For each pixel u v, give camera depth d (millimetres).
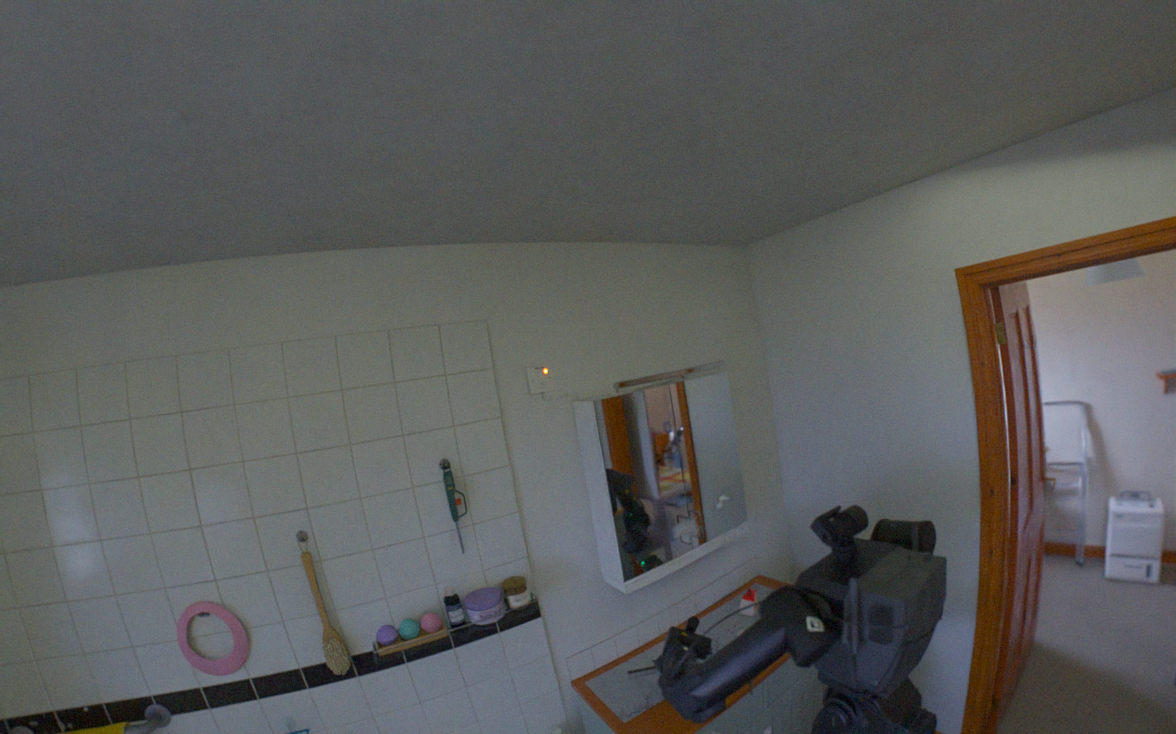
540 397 1387
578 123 755
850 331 1582
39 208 441
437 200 968
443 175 853
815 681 1302
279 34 377
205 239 808
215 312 928
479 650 1147
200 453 858
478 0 422
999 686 1081
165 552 763
